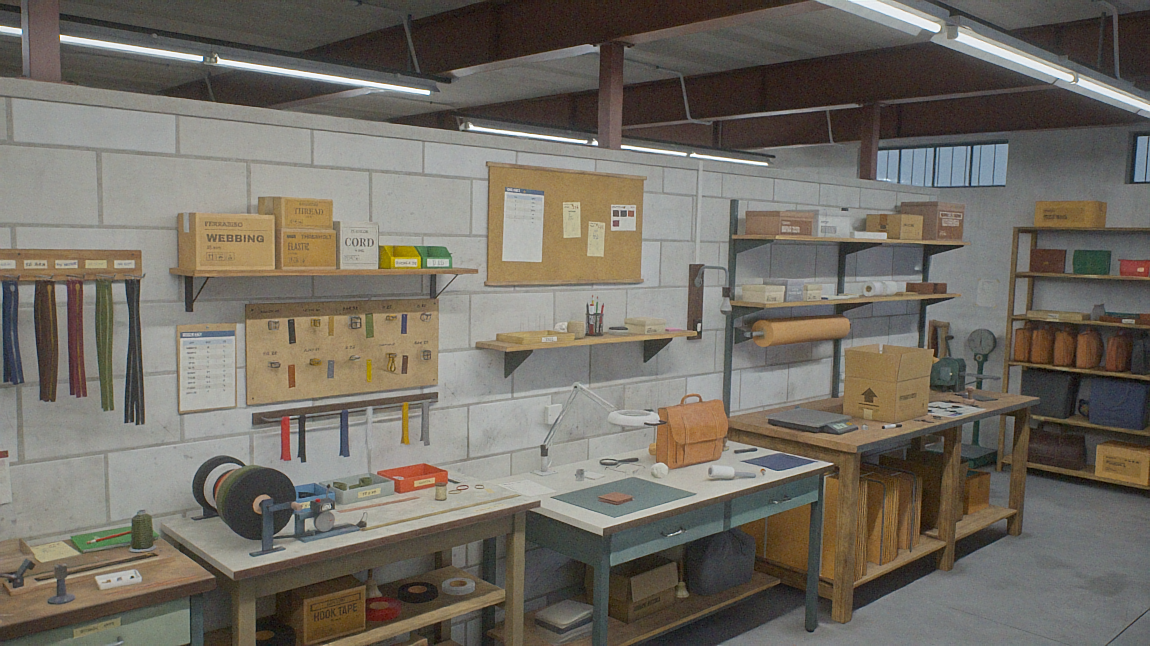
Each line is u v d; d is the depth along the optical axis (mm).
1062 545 5657
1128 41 4697
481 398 3748
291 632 2884
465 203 3610
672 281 4493
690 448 4082
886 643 4201
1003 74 5154
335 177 3220
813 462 4236
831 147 8936
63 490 2710
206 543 2718
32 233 2597
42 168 2601
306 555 2647
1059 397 7185
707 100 6673
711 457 4183
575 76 6853
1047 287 7556
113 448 2796
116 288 2761
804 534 4629
